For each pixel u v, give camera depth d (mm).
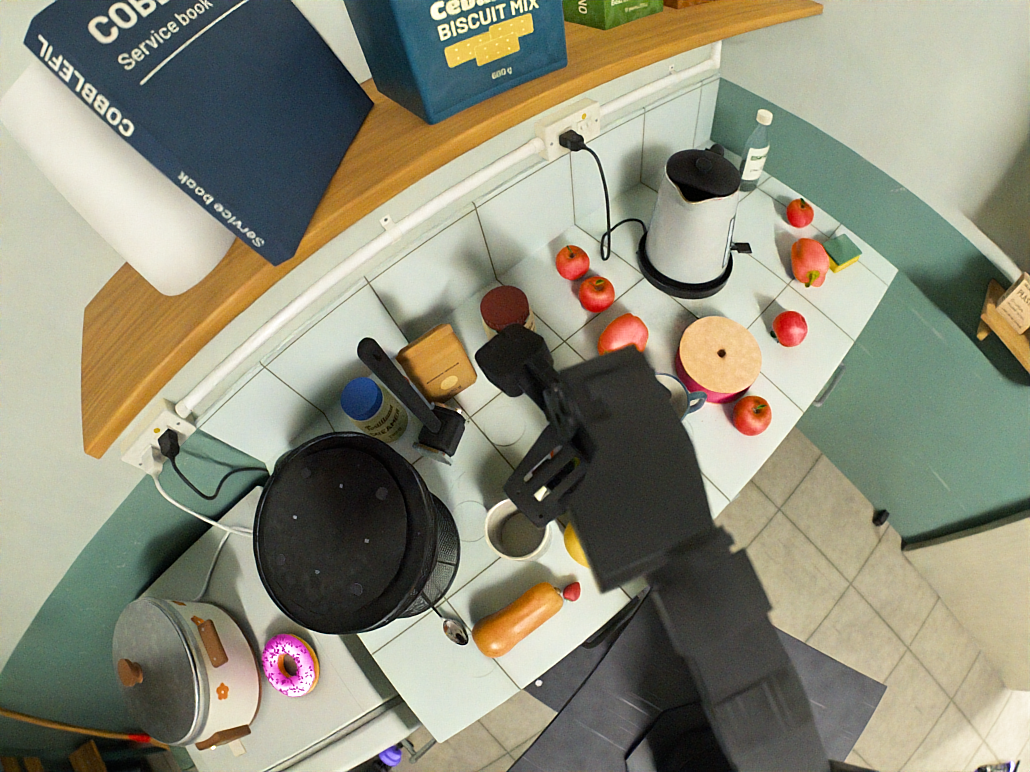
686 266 690
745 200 842
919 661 937
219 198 210
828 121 655
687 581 173
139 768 943
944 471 865
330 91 296
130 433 458
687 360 649
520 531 604
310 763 463
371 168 308
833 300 710
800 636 1100
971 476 773
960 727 735
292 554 420
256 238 245
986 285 538
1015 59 242
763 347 687
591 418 215
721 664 154
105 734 645
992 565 733
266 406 624
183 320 268
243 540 642
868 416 1061
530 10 281
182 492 601
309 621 391
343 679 528
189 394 500
